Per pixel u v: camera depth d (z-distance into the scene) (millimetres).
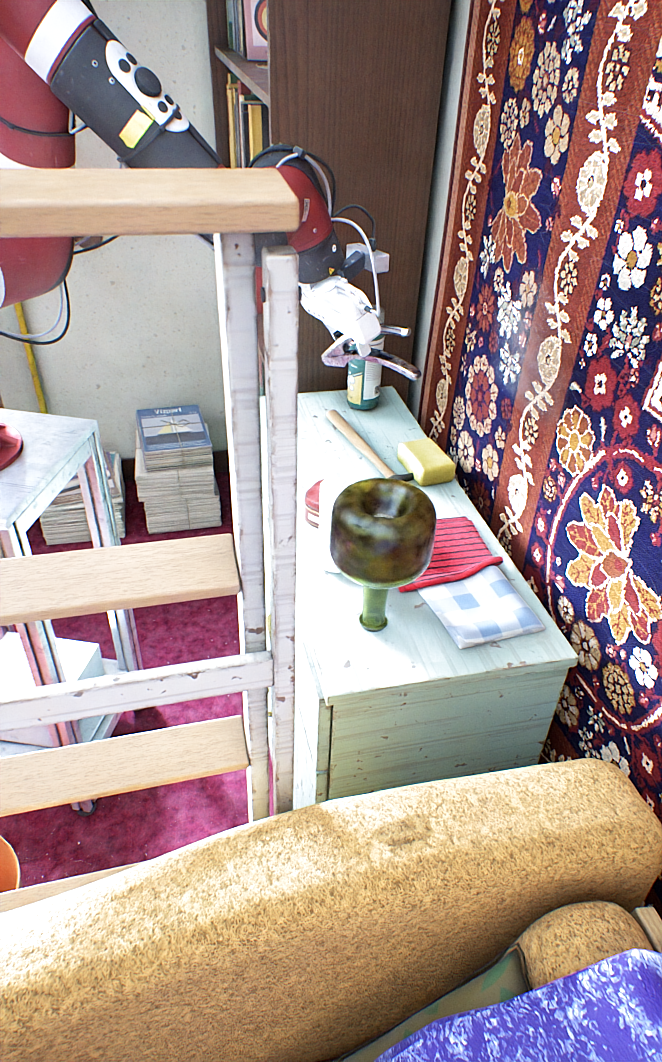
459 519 1214
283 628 676
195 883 742
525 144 1063
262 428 1440
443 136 1376
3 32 834
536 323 1082
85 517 2370
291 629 679
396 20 1245
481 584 1073
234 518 644
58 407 2494
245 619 689
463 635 984
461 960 834
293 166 1014
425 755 1059
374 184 1388
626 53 839
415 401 1682
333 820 788
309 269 1109
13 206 413
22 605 618
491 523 1308
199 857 767
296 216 450
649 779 967
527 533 1182
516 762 1126
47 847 1595
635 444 891
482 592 1062
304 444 1397
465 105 1243
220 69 1994
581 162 936
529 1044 680
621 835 795
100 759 808
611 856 788
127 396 2525
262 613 689
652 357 847
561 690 1039
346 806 805
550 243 1024
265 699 770
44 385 2439
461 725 1035
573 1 920
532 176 1050
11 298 1135
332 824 784
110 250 2238
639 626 939
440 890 744
